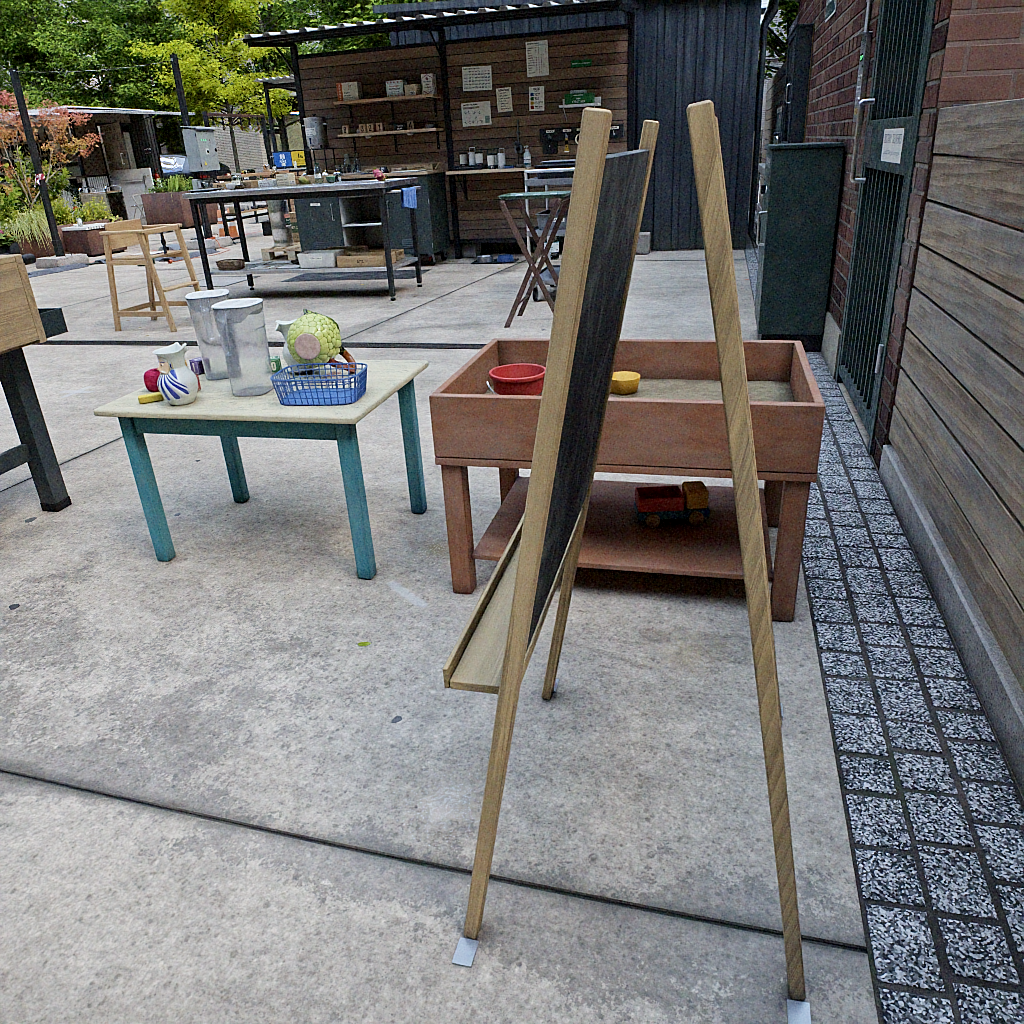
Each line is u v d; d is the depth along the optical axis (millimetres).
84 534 2573
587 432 1173
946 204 2241
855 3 3651
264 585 2202
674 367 2265
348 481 2071
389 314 5775
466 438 1886
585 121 653
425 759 1540
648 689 1700
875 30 3125
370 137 7985
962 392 1877
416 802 1438
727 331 700
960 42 2112
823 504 2484
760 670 845
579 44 7296
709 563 1954
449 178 8115
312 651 1896
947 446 1973
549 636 1903
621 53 7246
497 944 1170
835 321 3849
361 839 1366
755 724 1580
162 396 2162
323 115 8154
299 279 7689
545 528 864
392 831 1379
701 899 1221
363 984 1122
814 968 1106
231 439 2639
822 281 4005
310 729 1637
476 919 1152
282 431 2065
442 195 8045
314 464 3045
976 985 1064
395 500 2691
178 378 2070
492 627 1112
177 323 5942
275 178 6667
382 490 2776
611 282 1035
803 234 3932
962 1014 1027
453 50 7583
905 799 1376
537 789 1452
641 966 1125
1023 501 1478
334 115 8127
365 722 1649
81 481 3016
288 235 9319
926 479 2143
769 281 4069
